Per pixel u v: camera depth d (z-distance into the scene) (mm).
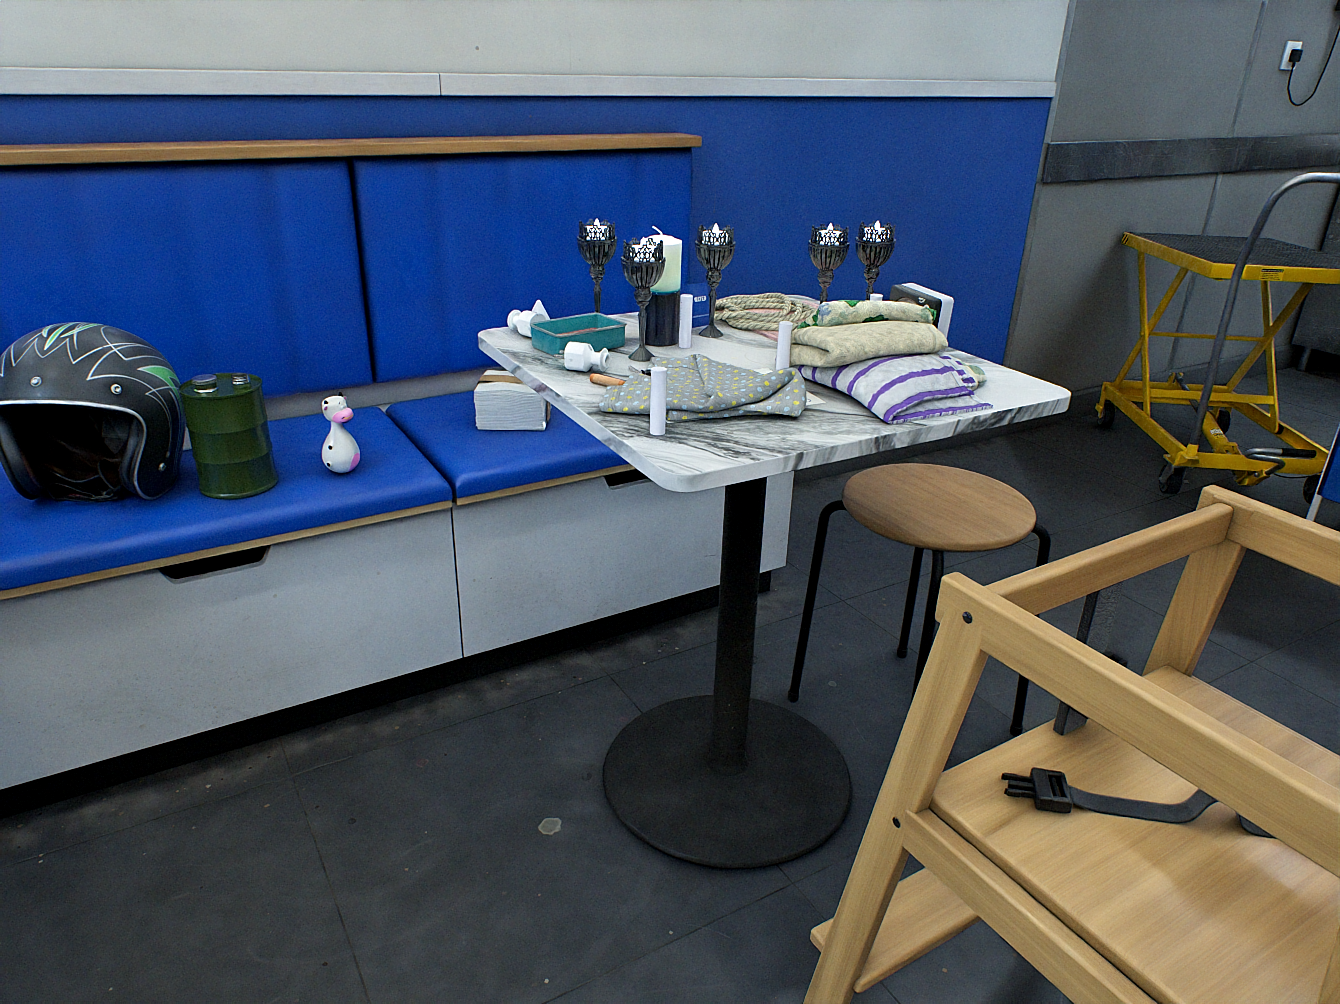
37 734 1430
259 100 1705
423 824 1514
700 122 2165
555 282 2039
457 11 1816
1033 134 2711
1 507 1443
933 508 1563
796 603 2153
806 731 1711
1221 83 3047
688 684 1867
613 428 1057
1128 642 2043
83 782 1546
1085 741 928
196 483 1536
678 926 1350
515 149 1874
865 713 1799
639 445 1014
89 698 1448
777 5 2151
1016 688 1883
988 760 899
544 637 1916
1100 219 3001
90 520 1411
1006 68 2566
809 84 2260
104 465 1452
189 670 1512
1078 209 2930
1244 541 935
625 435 1039
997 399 1182
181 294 1684
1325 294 3735
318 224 1756
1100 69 2747
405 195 1816
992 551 2406
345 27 1730
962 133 2575
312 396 1928
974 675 778
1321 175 2159
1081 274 3057
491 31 1861
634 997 1247
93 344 1366
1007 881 781
